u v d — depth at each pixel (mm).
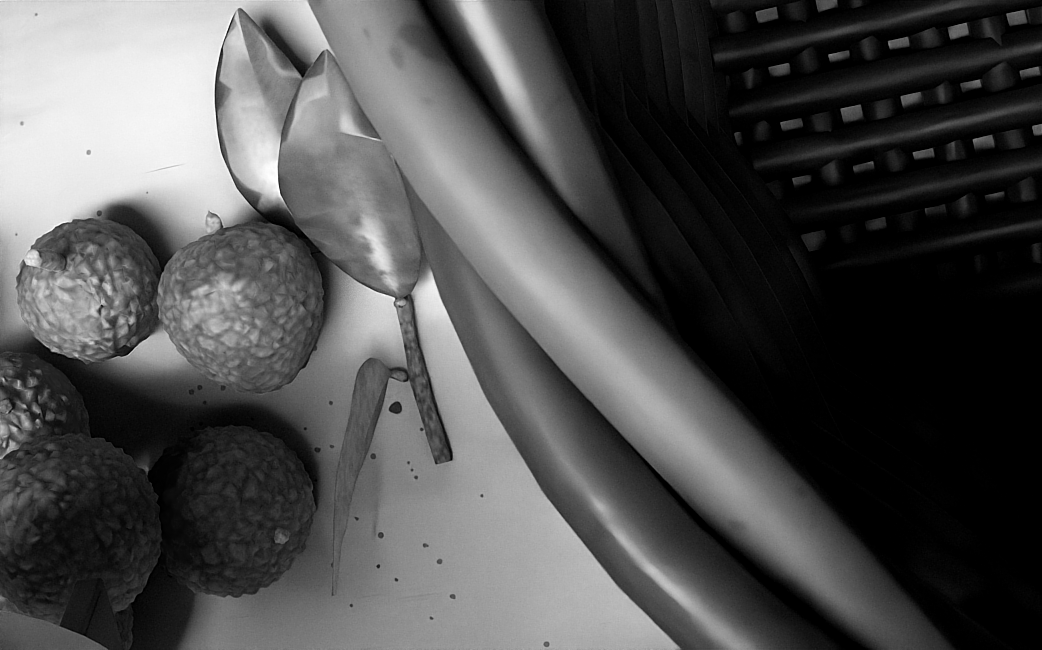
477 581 322
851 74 291
